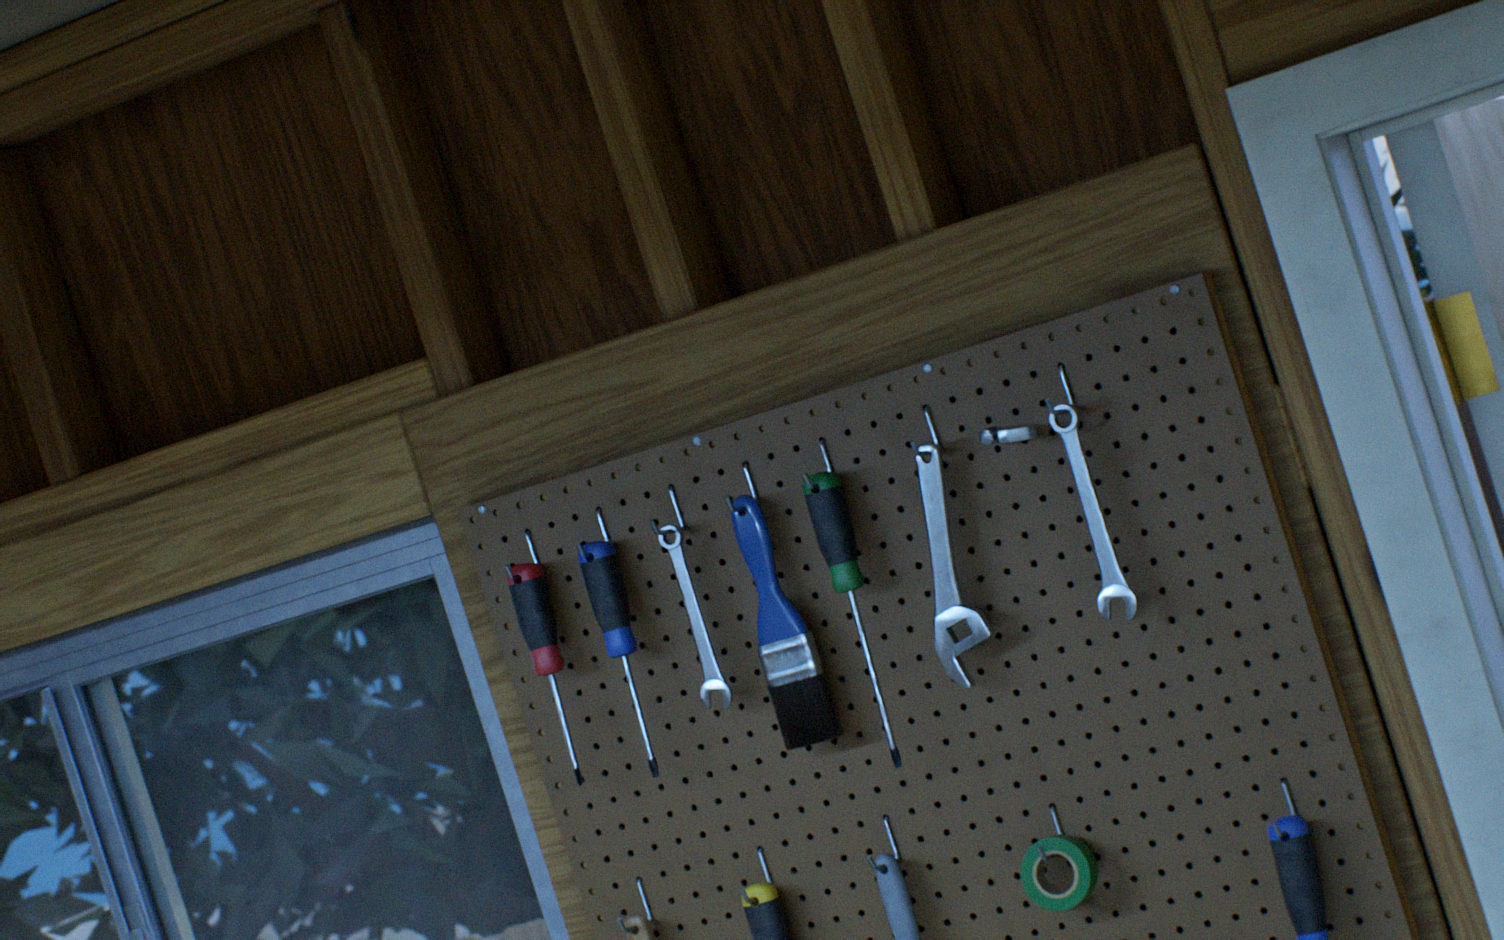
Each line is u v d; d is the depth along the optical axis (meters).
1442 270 2.780
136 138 3.219
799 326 2.859
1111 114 2.809
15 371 3.224
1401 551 2.656
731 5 2.939
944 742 2.839
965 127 2.865
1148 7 2.782
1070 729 2.785
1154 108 2.793
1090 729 2.778
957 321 2.798
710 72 2.957
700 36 2.956
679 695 2.934
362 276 3.137
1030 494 2.769
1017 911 2.830
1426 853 2.791
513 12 3.029
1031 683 2.794
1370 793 2.697
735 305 2.882
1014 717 2.805
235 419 3.220
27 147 3.274
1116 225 2.728
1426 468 2.651
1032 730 2.800
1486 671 2.656
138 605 3.191
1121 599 2.749
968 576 2.803
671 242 2.911
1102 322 2.720
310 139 3.138
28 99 3.156
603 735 2.972
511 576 2.924
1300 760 2.706
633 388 2.935
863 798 2.875
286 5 3.023
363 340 3.147
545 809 3.037
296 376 3.184
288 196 3.158
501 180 3.060
